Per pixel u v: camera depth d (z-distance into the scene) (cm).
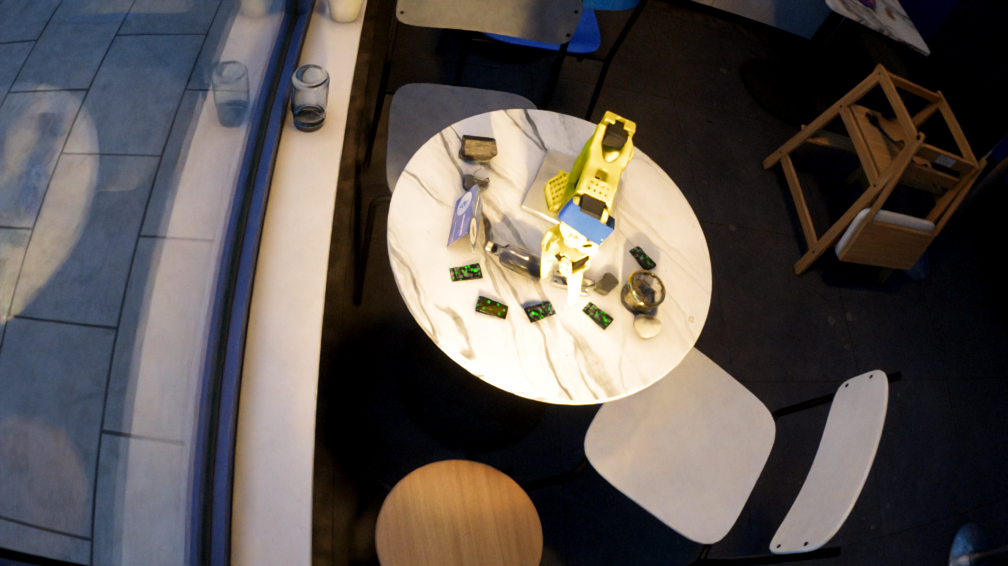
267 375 109.7
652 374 105.6
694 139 242.4
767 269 221.1
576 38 184.4
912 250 204.6
